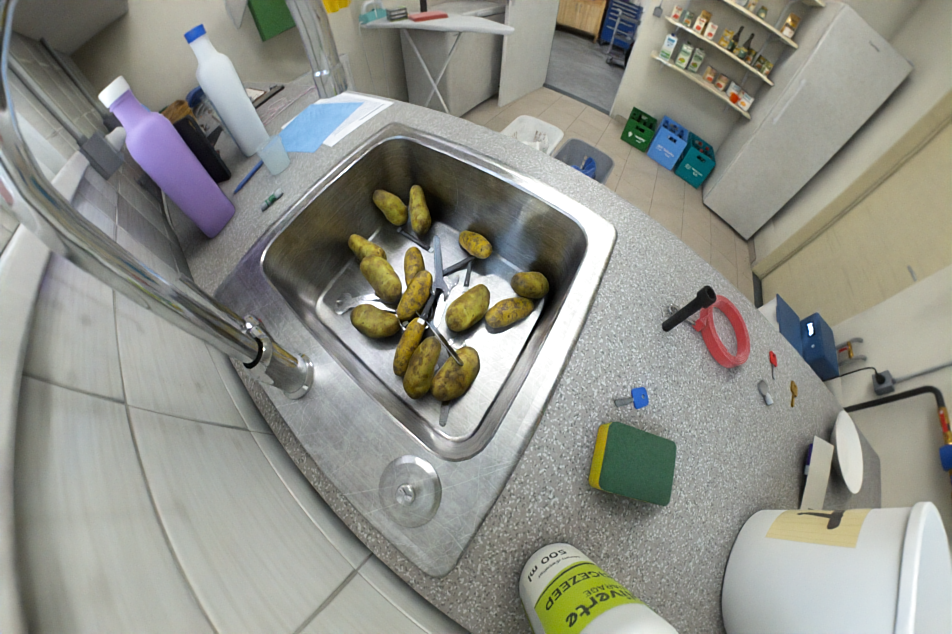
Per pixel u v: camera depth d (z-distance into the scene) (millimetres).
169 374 170
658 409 258
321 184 406
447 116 487
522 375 296
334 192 426
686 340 290
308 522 204
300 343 291
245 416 257
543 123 1613
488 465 242
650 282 325
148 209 356
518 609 188
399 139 461
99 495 53
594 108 2294
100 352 98
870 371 383
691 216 1668
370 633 136
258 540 136
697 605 165
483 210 479
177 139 237
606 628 86
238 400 268
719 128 1512
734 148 1316
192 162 277
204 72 285
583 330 298
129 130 168
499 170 405
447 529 219
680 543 197
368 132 472
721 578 171
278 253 381
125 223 228
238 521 134
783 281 1167
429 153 451
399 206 526
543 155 430
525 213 421
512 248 503
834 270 720
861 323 464
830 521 92
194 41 237
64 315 74
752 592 127
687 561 188
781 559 116
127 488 71
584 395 269
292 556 151
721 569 176
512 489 235
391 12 1075
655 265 337
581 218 364
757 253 1436
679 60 1257
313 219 415
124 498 66
